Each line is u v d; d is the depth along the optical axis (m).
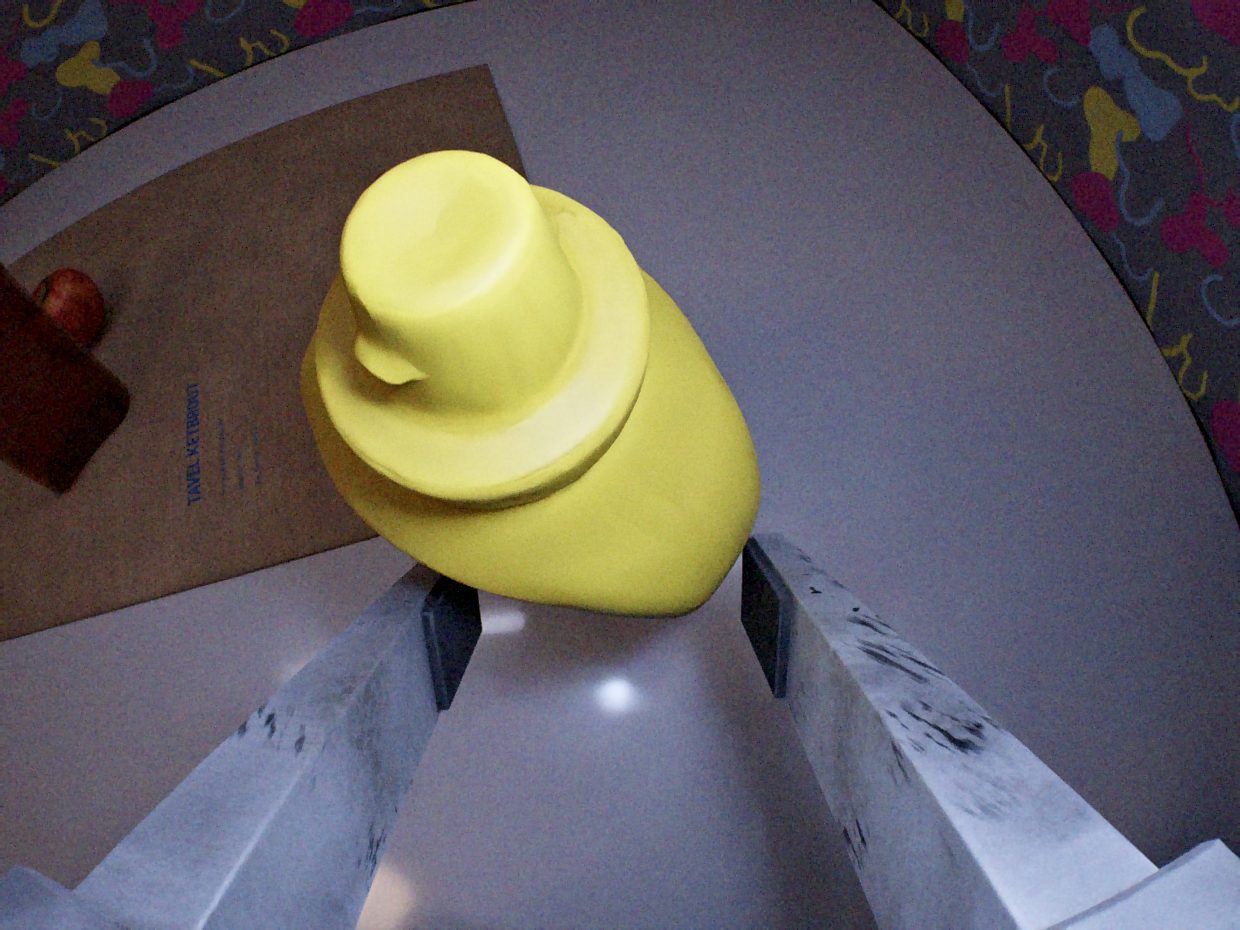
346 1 0.464
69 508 0.298
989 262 0.401
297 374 0.339
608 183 0.407
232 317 0.354
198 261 0.373
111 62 0.387
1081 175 0.413
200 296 0.361
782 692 0.099
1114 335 0.386
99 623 0.277
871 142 0.444
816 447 0.337
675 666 0.291
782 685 0.099
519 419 0.066
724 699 0.285
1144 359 0.380
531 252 0.051
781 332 0.365
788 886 0.249
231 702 0.270
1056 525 0.324
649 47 0.482
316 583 0.298
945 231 0.410
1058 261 0.411
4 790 0.220
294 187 0.400
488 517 0.079
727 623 0.300
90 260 0.378
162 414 0.326
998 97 0.472
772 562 0.110
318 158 0.412
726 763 0.273
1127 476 0.339
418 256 0.050
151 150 0.436
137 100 0.447
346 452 0.084
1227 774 0.252
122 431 0.320
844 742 0.070
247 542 0.299
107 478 0.308
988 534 0.321
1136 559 0.316
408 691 0.086
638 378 0.070
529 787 0.266
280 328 0.351
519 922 0.239
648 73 0.464
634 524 0.088
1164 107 0.292
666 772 0.271
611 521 0.086
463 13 0.507
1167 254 0.352
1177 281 0.350
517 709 0.280
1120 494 0.334
